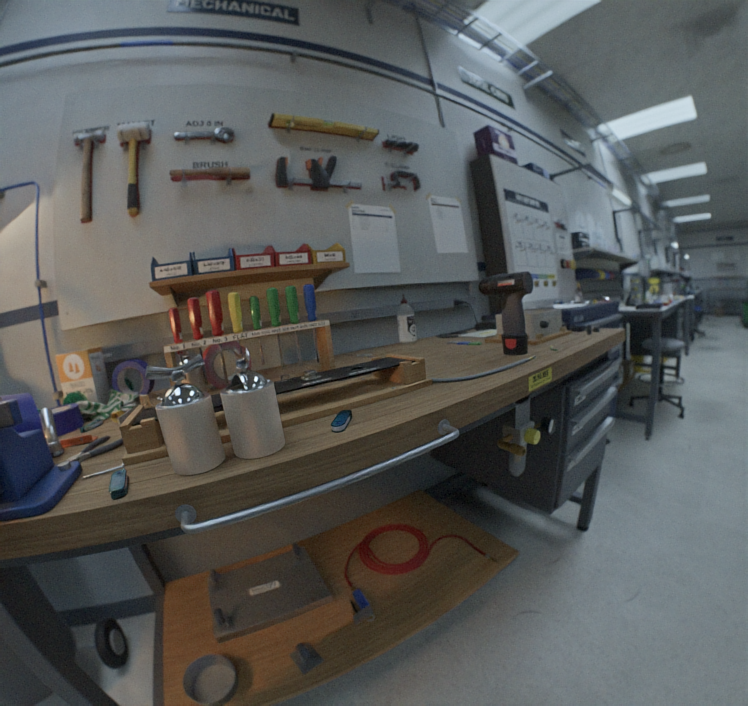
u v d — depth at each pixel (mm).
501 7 1156
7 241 552
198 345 597
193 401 305
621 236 2684
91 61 567
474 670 599
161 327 851
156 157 745
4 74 392
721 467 1015
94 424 490
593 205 2386
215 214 868
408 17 1198
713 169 2693
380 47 1133
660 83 1463
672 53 1073
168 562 871
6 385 588
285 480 326
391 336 1278
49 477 250
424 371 563
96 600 713
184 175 765
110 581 751
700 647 356
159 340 823
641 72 1423
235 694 455
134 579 800
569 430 719
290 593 784
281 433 363
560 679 488
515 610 776
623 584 712
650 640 472
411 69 1233
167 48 697
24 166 538
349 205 1095
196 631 634
